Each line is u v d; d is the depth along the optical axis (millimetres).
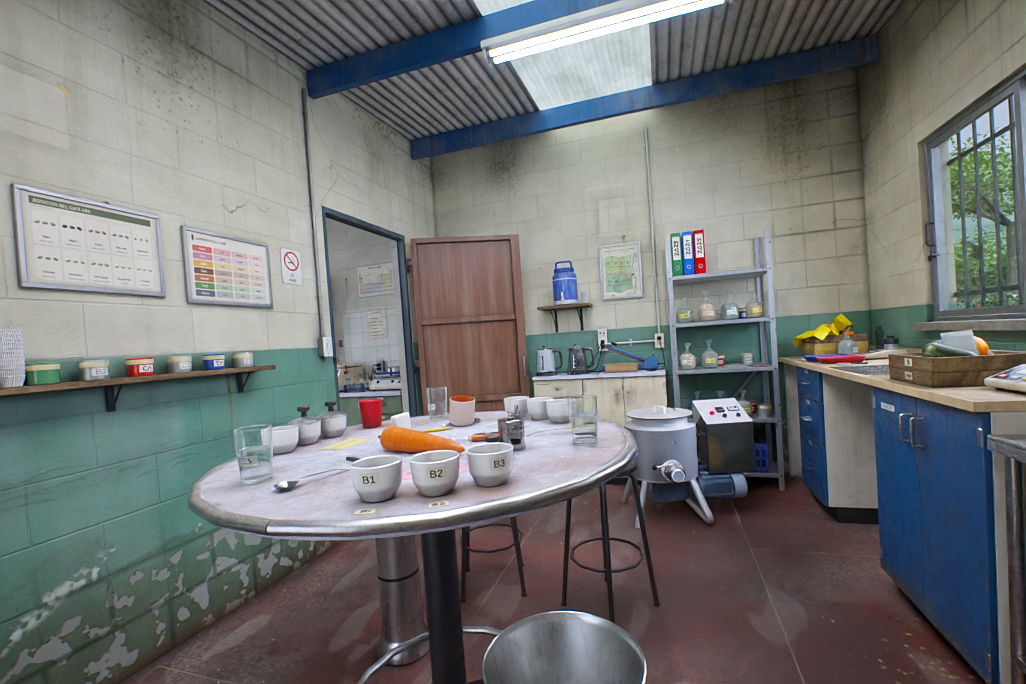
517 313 3792
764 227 3412
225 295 2145
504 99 3342
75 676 1527
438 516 678
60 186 1572
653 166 3636
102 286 1668
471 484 819
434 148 3826
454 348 3760
